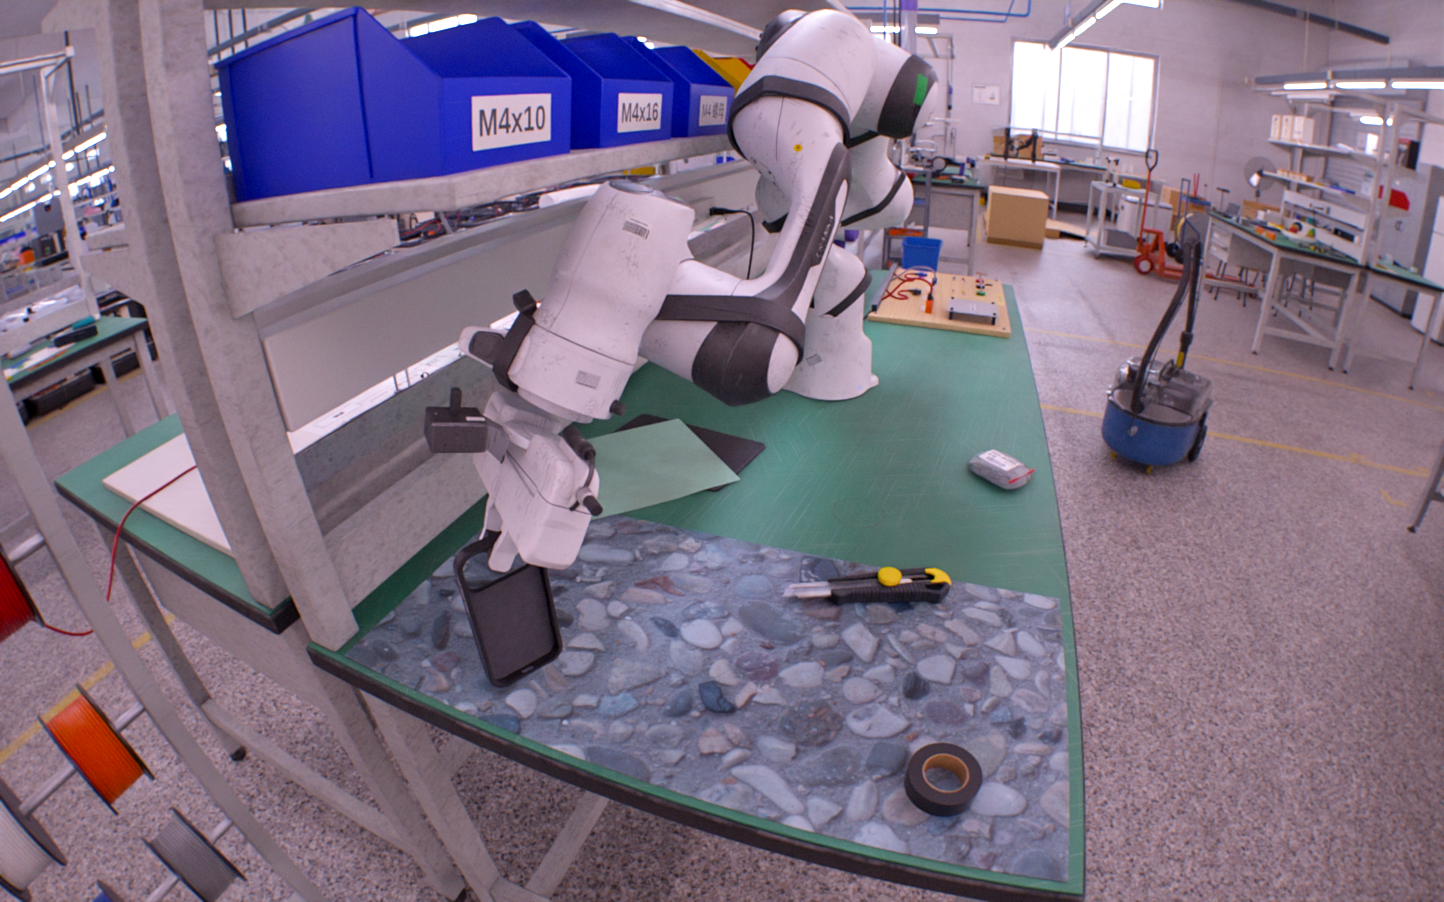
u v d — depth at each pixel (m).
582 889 1.081
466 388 0.764
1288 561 1.748
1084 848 0.398
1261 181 7.709
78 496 0.845
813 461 0.933
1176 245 6.257
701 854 1.150
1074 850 0.397
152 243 0.448
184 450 0.950
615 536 0.786
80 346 1.737
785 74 0.549
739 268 1.661
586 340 0.463
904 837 0.429
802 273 0.519
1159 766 1.195
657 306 0.489
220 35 9.171
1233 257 4.070
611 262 0.453
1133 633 1.578
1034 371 3.261
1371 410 2.776
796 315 0.515
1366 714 1.148
